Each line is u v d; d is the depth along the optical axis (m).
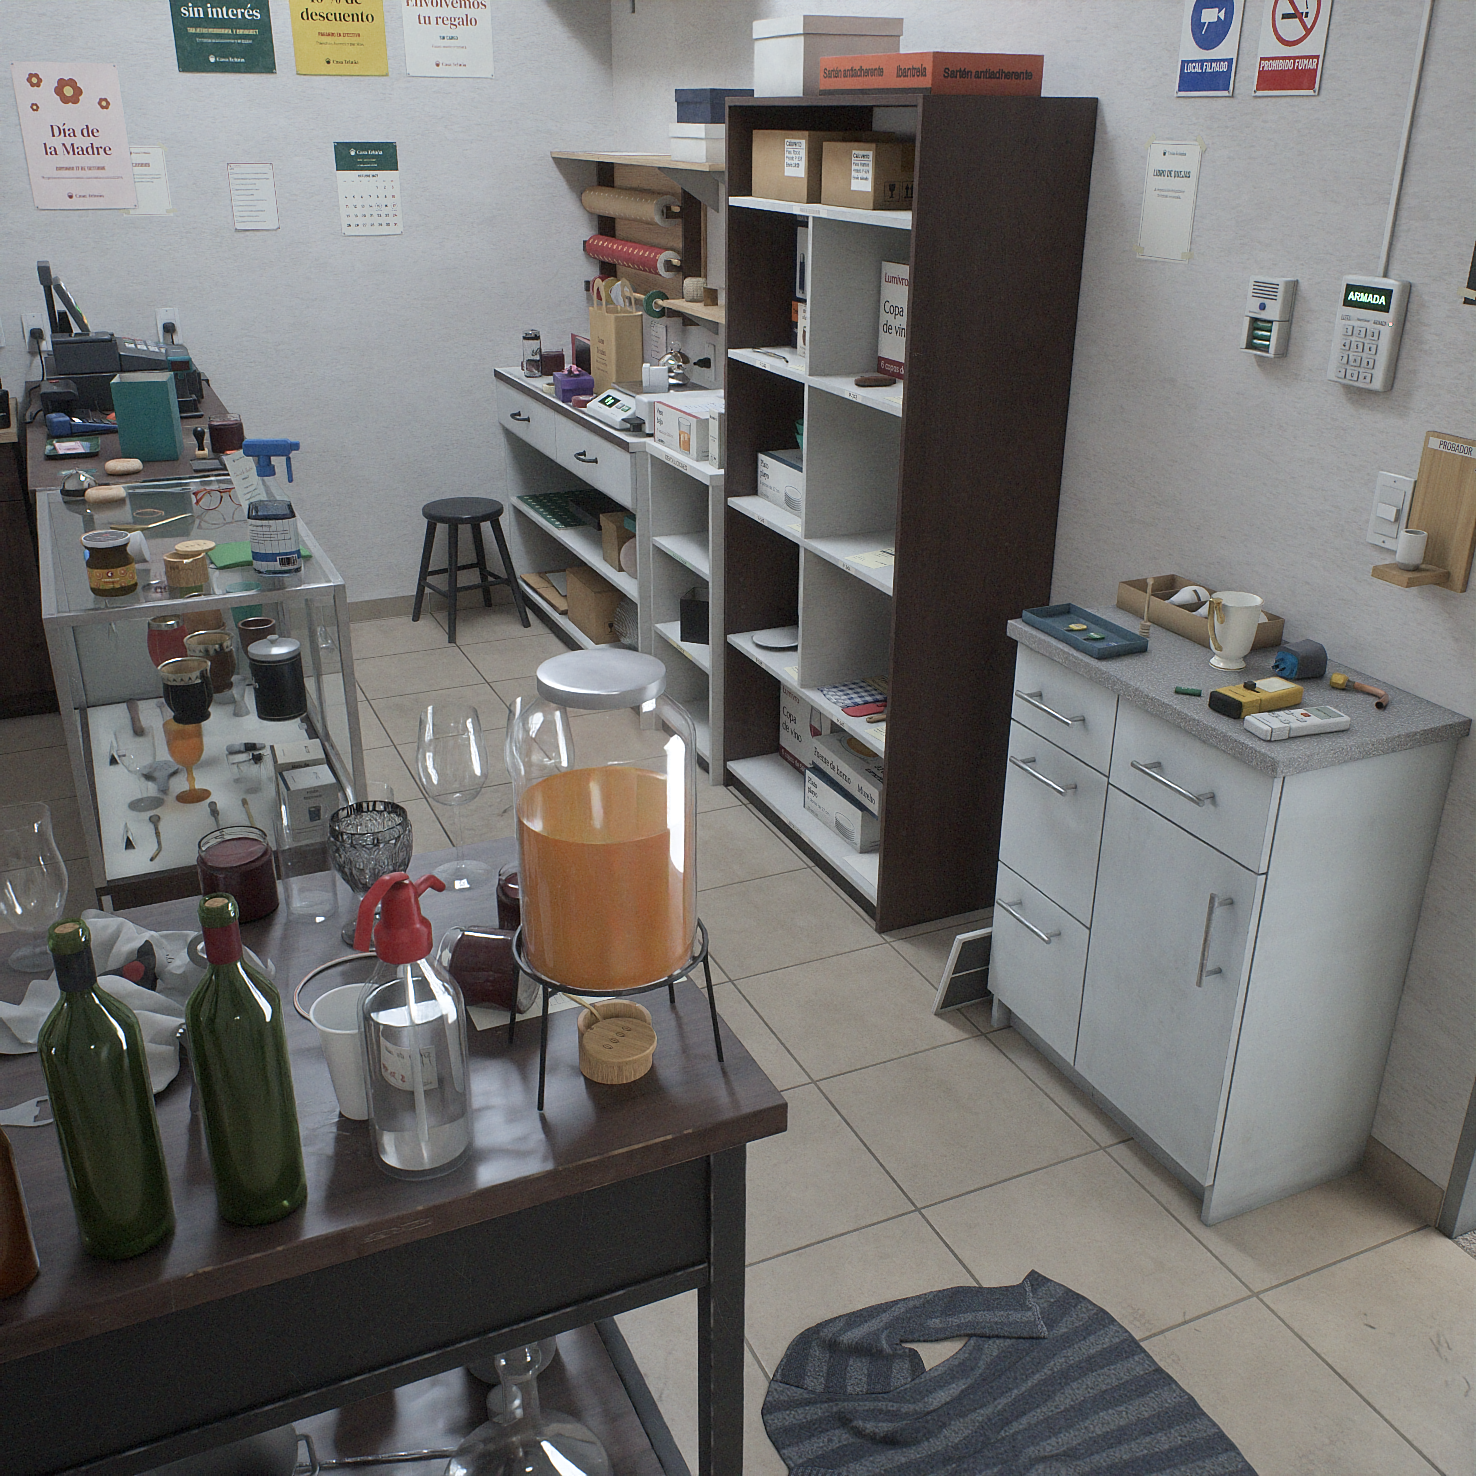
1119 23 2.746
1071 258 2.938
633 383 4.473
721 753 4.103
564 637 5.219
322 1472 1.784
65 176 4.522
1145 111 2.721
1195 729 2.275
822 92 3.071
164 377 3.679
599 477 4.430
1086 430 3.030
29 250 4.557
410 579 5.469
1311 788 2.197
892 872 3.341
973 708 3.263
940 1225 2.503
